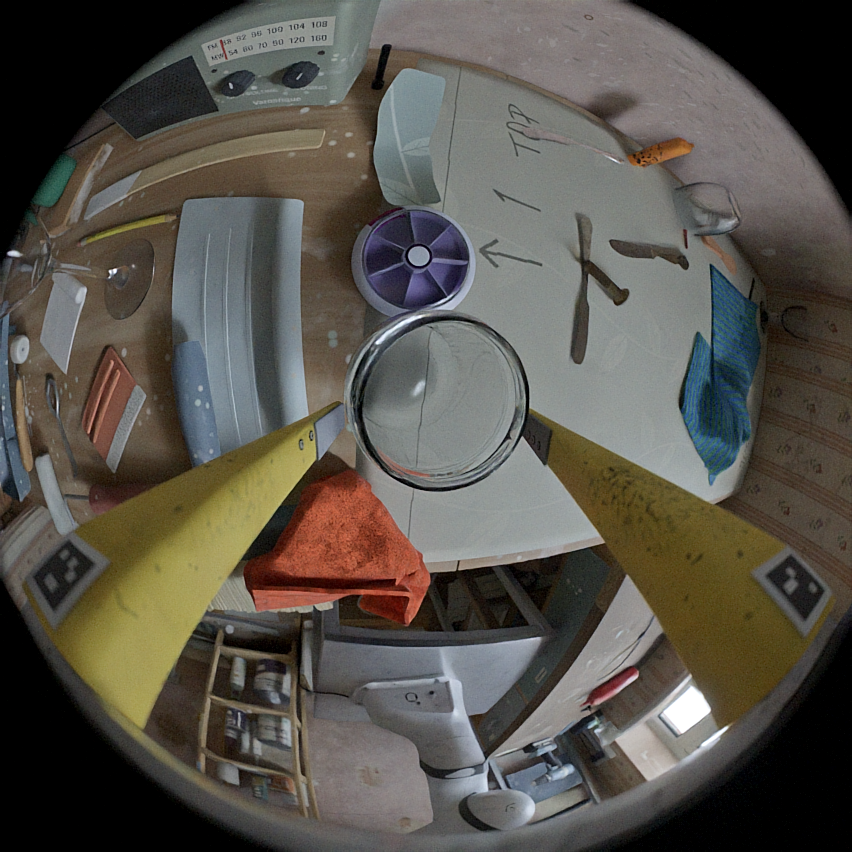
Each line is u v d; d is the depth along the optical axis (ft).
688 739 1.155
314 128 0.519
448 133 0.614
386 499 0.842
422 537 0.903
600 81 0.459
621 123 0.681
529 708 1.769
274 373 0.679
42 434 0.403
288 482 0.264
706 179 0.735
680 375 1.053
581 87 0.543
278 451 0.249
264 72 0.253
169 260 0.517
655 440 1.089
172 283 0.541
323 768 2.084
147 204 0.421
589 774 1.846
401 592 0.721
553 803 1.398
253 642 3.781
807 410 1.056
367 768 2.290
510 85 0.576
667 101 0.377
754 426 1.519
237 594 0.673
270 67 0.241
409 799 1.744
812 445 0.988
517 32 0.309
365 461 0.801
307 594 0.608
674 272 0.926
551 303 0.822
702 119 0.345
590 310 0.860
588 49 0.293
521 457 0.919
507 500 0.946
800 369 1.110
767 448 1.509
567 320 0.848
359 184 0.613
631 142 0.729
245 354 0.647
